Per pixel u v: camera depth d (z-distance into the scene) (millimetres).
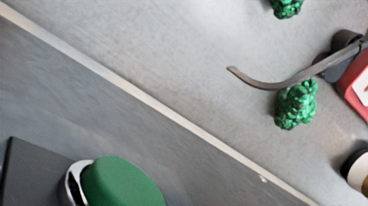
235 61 283
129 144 130
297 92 303
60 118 102
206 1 245
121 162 82
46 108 106
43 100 110
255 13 268
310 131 371
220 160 224
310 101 306
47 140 86
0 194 59
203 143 232
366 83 359
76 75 158
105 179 69
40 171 71
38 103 105
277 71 308
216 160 216
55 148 86
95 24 221
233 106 307
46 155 78
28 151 74
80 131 104
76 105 126
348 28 317
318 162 406
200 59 267
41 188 67
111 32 228
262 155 358
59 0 206
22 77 114
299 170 399
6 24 151
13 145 73
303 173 405
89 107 134
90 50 228
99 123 127
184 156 170
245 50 281
